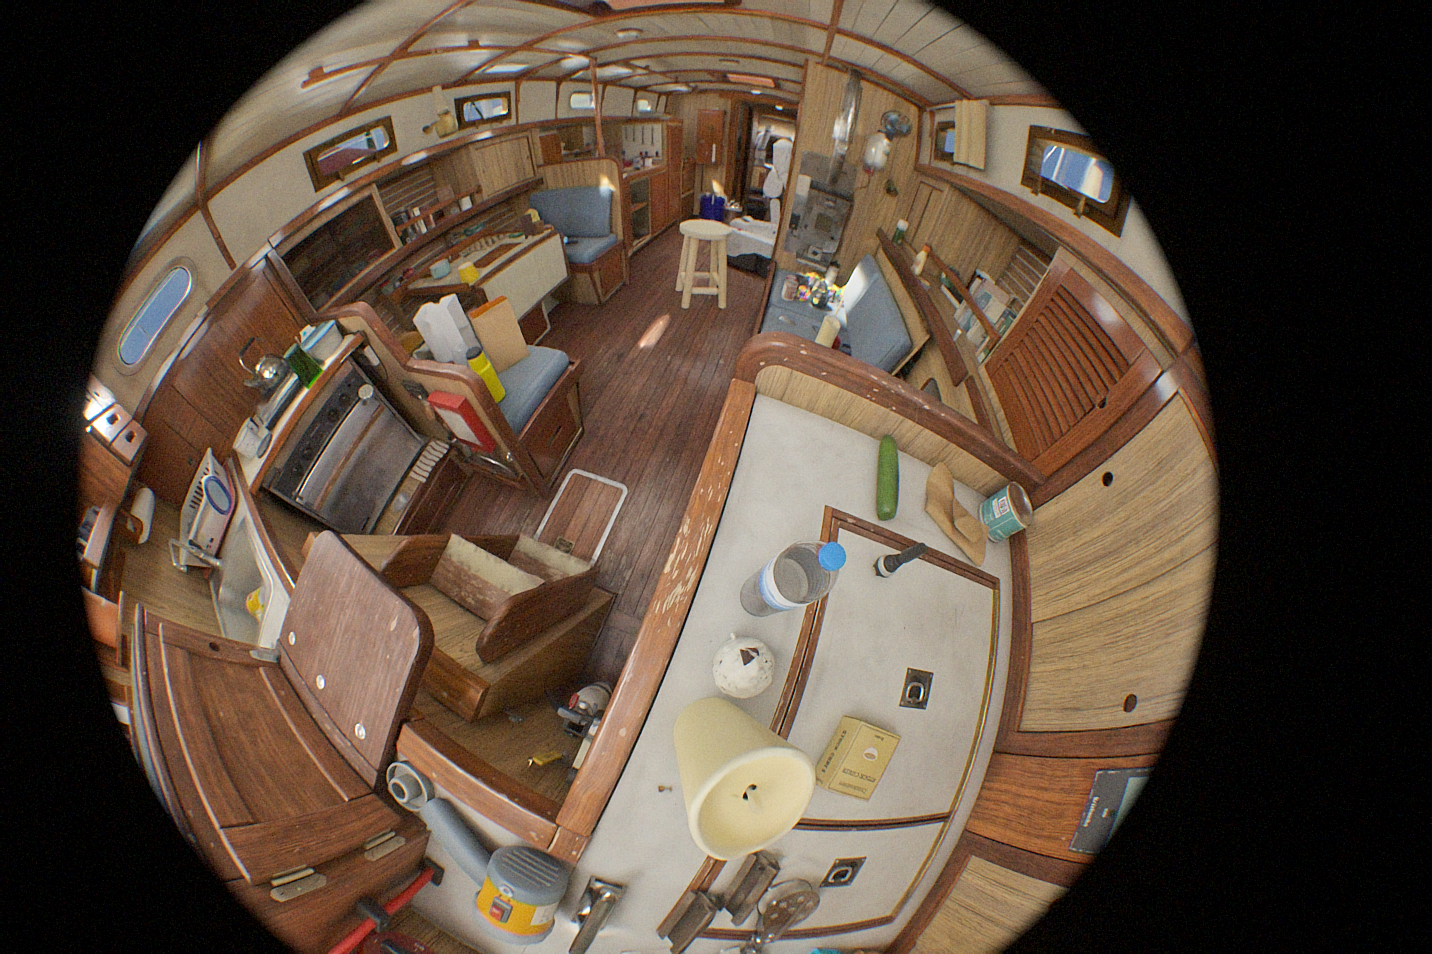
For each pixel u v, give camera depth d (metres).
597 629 1.142
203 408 0.351
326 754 0.180
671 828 0.227
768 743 0.134
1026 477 0.292
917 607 0.318
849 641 0.310
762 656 0.261
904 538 0.361
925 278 0.868
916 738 0.240
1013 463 0.297
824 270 1.449
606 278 2.008
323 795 0.122
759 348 0.401
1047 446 0.301
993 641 0.274
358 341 0.678
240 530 0.387
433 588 0.666
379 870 0.094
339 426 0.806
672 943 0.122
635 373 1.803
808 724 0.273
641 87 1.354
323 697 0.238
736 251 2.302
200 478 0.377
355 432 0.879
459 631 0.549
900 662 0.290
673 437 1.590
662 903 0.171
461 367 0.765
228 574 0.344
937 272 0.888
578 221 1.734
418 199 1.116
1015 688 0.212
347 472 0.890
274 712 0.160
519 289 1.422
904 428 0.388
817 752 0.256
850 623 0.320
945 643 0.290
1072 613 0.157
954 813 0.161
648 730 0.282
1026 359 0.350
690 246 1.706
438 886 0.150
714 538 0.379
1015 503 0.288
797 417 0.452
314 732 0.195
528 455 1.227
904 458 0.418
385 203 0.929
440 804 0.209
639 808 0.240
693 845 0.215
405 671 0.271
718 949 0.117
